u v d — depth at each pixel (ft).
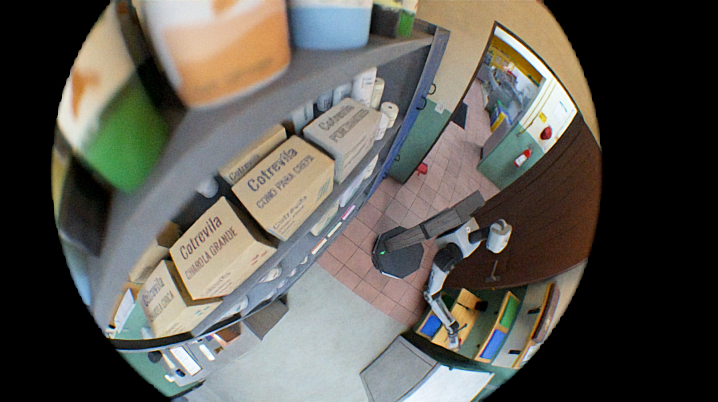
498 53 12.657
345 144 1.259
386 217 6.017
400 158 5.982
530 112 3.073
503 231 1.286
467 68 2.392
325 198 1.547
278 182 1.085
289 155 1.204
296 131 1.885
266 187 1.064
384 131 1.854
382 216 6.043
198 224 0.902
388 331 3.721
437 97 3.484
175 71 0.240
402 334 3.579
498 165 5.876
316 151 1.222
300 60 0.471
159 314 0.467
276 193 1.042
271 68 0.370
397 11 0.569
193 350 1.263
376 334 3.701
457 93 2.994
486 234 1.595
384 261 4.442
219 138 0.309
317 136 1.303
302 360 3.151
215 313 0.915
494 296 1.814
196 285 0.681
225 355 1.432
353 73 0.557
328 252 5.371
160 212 0.248
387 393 1.253
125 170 0.175
